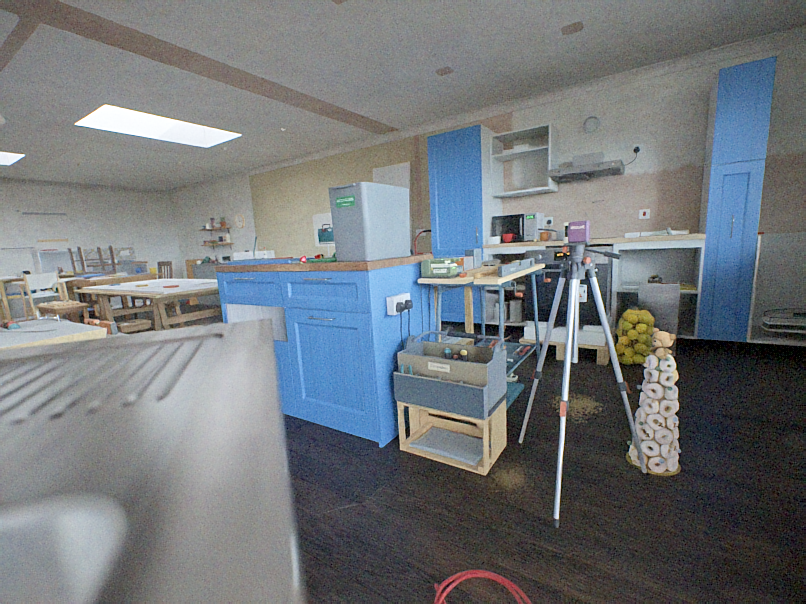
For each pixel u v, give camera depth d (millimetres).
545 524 1312
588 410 2123
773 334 2987
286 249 6449
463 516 1374
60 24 2237
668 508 1352
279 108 3788
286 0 2145
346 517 1404
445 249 4114
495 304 4223
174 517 220
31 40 2380
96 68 2777
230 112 3816
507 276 1862
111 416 383
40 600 255
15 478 282
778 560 1120
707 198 2918
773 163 3049
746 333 2881
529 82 3517
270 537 200
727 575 1082
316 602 1076
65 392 461
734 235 2823
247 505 226
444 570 1155
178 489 246
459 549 1229
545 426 1976
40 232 6490
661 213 3510
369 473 1664
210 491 241
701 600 1015
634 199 3605
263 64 2869
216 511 222
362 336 1798
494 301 4191
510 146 4137
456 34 2611
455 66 3097
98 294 3845
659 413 1543
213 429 326
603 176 3698
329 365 1975
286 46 2633
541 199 4062
